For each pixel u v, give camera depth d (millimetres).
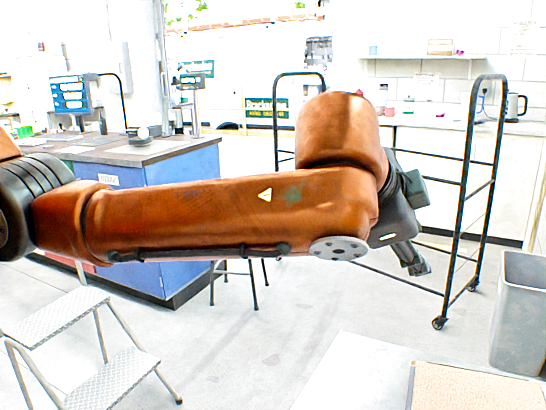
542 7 2608
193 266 2304
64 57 5063
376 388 494
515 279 1803
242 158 5820
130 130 2346
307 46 8552
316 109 329
